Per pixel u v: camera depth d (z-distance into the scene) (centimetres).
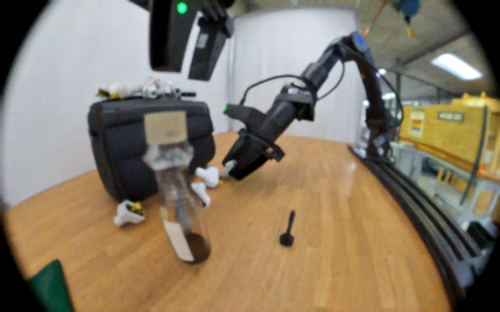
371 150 39.0
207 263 11.4
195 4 6.4
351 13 47.0
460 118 42.9
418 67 137.2
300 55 72.5
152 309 5.7
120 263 8.6
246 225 17.0
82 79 20.0
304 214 18.9
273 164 38.5
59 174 18.0
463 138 41.6
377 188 24.3
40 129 10.9
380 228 13.8
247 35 79.6
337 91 71.3
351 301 6.5
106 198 18.2
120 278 7.1
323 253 12.2
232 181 28.7
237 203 21.6
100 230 11.5
